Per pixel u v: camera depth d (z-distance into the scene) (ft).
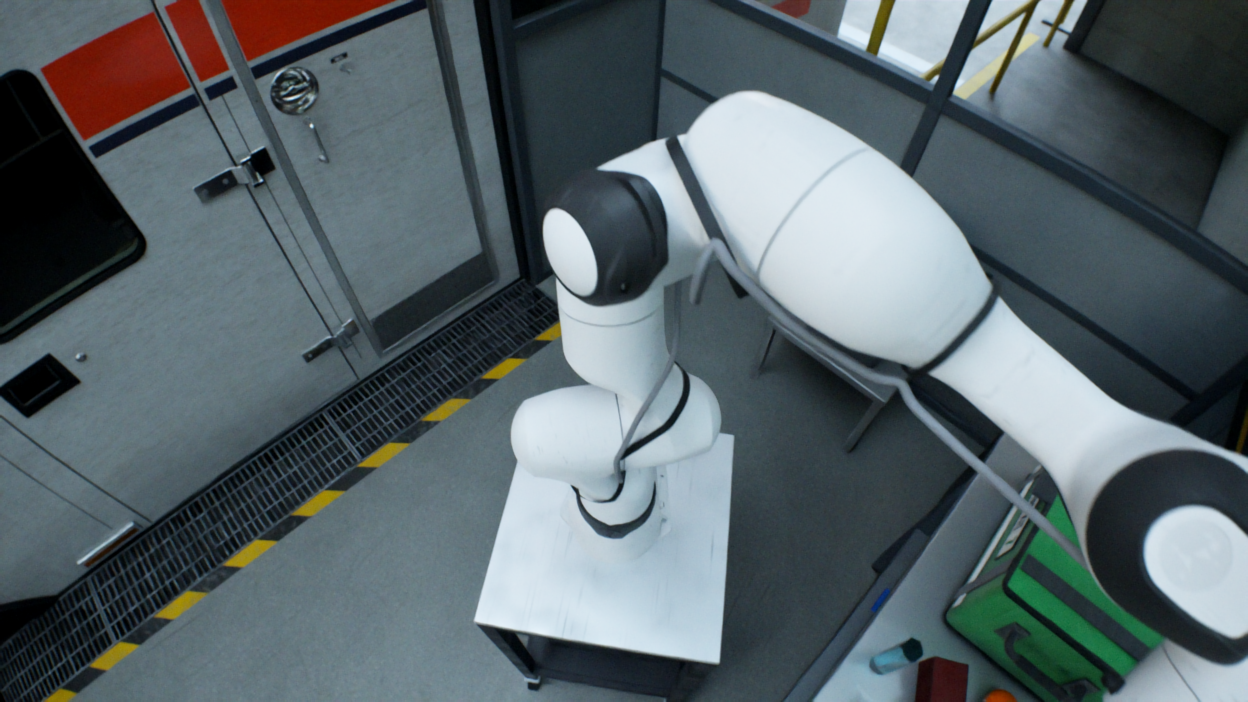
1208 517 0.787
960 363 1.293
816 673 4.172
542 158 6.473
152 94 3.651
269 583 5.475
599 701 5.009
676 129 7.295
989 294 1.187
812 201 1.114
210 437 5.689
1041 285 5.019
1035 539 2.398
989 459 3.306
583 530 3.137
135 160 3.811
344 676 5.039
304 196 4.964
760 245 1.195
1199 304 4.074
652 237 1.366
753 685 5.101
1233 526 0.763
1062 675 2.331
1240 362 3.982
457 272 6.903
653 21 6.390
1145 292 4.359
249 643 5.146
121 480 5.156
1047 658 2.343
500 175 6.481
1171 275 4.137
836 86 5.417
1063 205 4.504
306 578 5.522
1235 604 0.750
